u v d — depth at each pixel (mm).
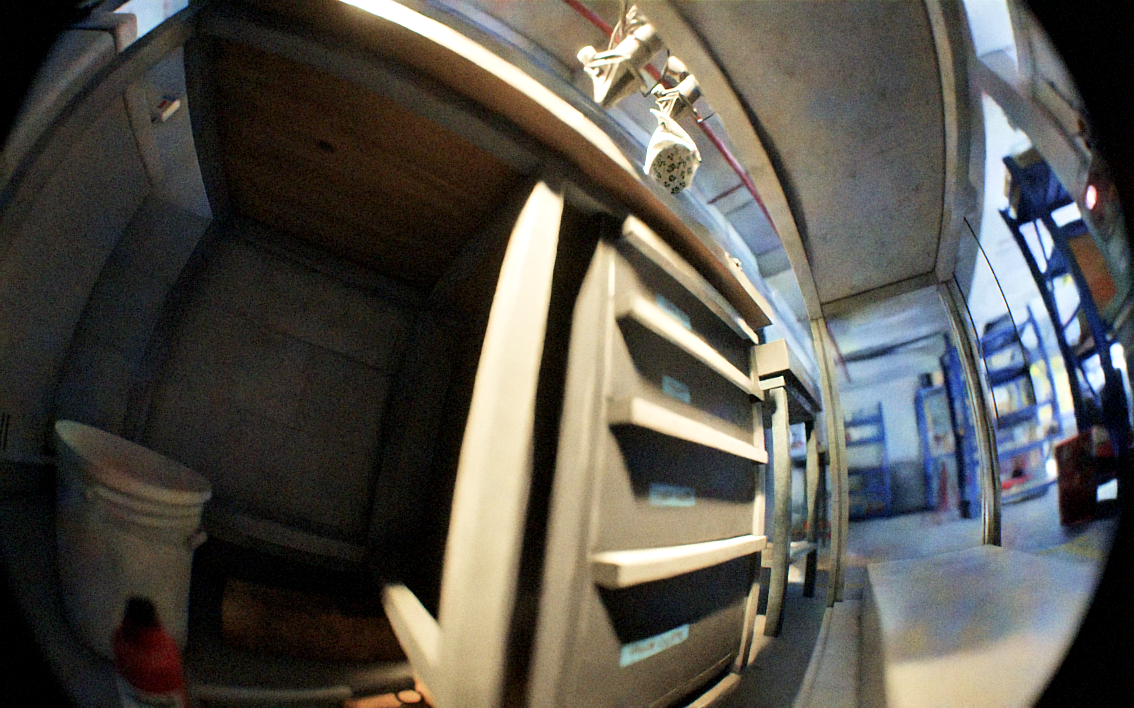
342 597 469
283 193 516
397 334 833
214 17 135
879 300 575
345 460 678
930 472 2907
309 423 646
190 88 212
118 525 125
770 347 909
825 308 690
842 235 494
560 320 474
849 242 503
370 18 243
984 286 1801
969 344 366
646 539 370
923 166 286
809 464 1078
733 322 664
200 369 498
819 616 655
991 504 240
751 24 237
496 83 344
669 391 467
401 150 446
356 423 717
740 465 572
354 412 720
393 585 415
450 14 1193
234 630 259
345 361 733
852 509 3952
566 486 349
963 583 132
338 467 664
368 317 793
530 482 405
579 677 264
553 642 275
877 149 312
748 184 2126
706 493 474
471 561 234
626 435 390
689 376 514
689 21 259
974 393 338
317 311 711
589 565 312
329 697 190
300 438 625
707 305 625
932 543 1075
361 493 681
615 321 428
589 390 372
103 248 264
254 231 575
